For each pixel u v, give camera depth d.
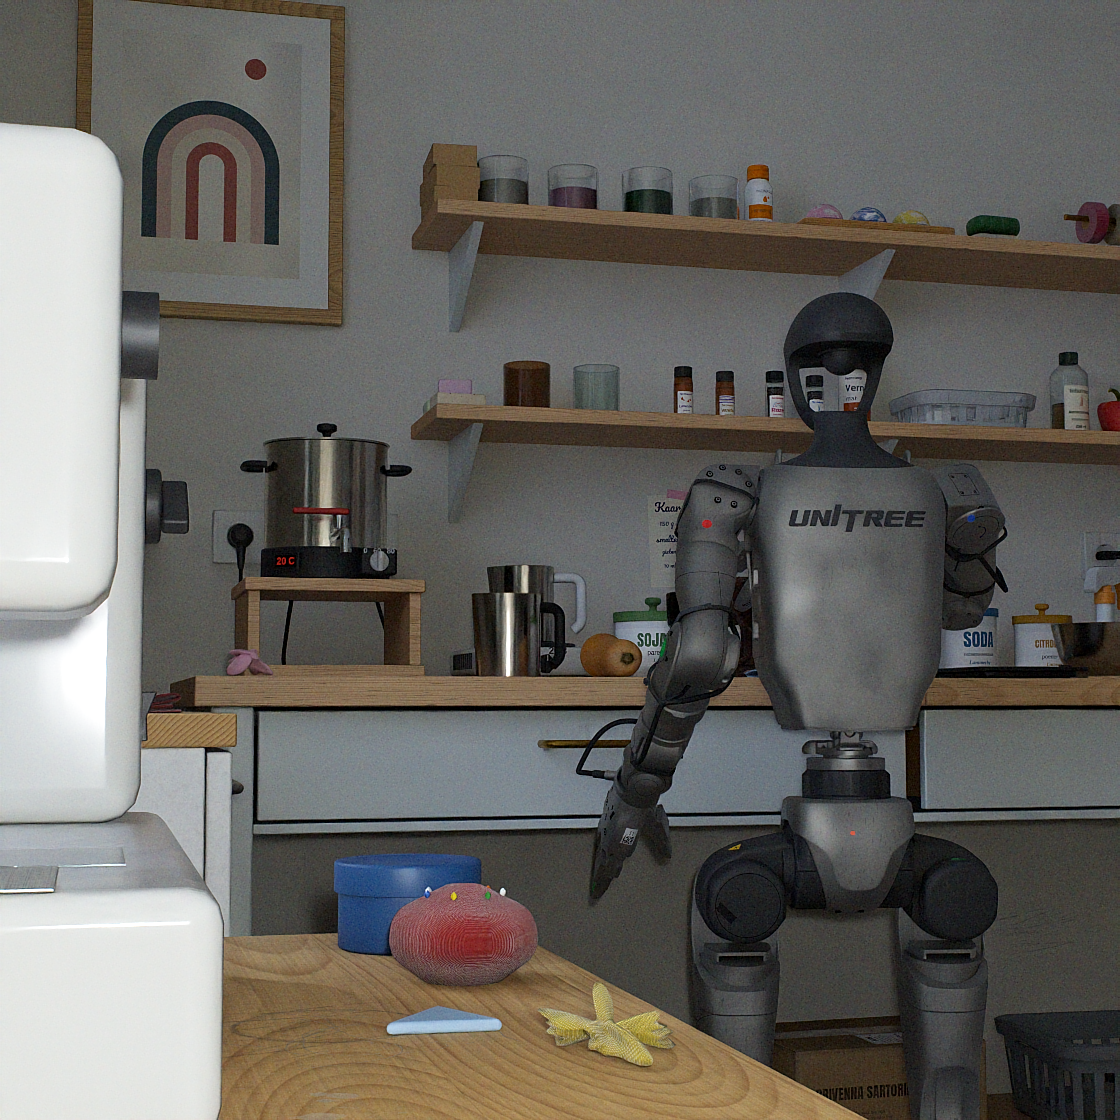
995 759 2.314
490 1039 0.674
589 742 2.142
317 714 2.099
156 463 2.701
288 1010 0.740
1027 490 3.067
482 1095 0.577
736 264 2.921
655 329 2.918
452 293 2.805
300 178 2.768
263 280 2.742
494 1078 0.604
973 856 1.963
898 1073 2.535
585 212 2.670
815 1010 2.900
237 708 2.075
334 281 2.766
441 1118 0.545
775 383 2.964
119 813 0.763
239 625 2.503
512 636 2.345
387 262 2.814
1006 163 3.103
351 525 2.443
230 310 2.722
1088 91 3.155
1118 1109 2.600
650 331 2.916
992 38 3.115
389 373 2.802
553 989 0.794
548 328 2.872
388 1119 0.544
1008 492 3.057
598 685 2.155
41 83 2.700
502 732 2.153
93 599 0.494
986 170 3.093
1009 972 2.991
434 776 2.129
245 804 2.069
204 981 0.484
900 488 1.936
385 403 2.796
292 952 0.915
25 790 0.746
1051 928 3.017
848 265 2.929
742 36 2.996
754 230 2.737
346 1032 0.689
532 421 2.627
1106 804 2.350
